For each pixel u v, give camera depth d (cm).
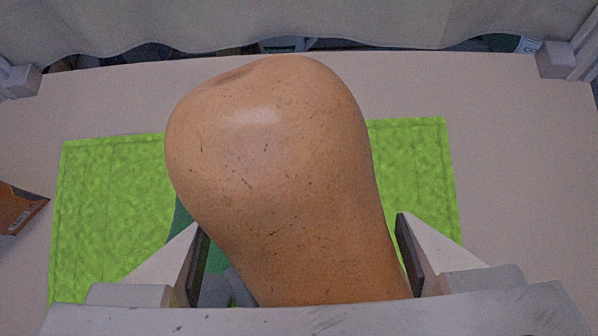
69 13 44.9
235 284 41.2
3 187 39.0
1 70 50.4
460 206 44.2
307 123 9.7
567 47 45.6
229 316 7.7
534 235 42.3
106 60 126.5
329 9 46.9
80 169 49.0
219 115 9.7
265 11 48.0
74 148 50.0
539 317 7.1
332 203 10.5
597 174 43.7
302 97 9.9
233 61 52.4
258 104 9.6
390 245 12.7
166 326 7.4
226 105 9.7
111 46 52.7
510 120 46.9
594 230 41.7
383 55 50.9
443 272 9.9
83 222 46.6
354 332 7.3
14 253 46.4
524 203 43.6
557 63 44.9
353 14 46.9
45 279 45.0
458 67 49.6
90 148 49.8
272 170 9.6
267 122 9.5
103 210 46.9
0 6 42.4
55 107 52.9
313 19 48.9
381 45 51.1
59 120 52.1
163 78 52.5
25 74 51.1
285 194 9.8
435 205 44.1
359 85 49.8
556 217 42.7
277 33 52.5
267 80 10.0
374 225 11.8
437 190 44.6
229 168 9.6
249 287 12.5
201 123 9.8
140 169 48.2
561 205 43.1
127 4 46.5
